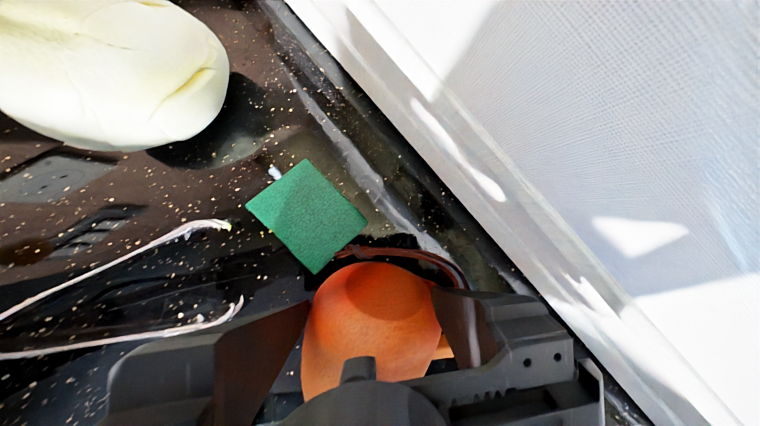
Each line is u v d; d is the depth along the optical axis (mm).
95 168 196
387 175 251
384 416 62
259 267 209
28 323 170
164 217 200
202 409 79
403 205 249
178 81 159
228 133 224
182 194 206
